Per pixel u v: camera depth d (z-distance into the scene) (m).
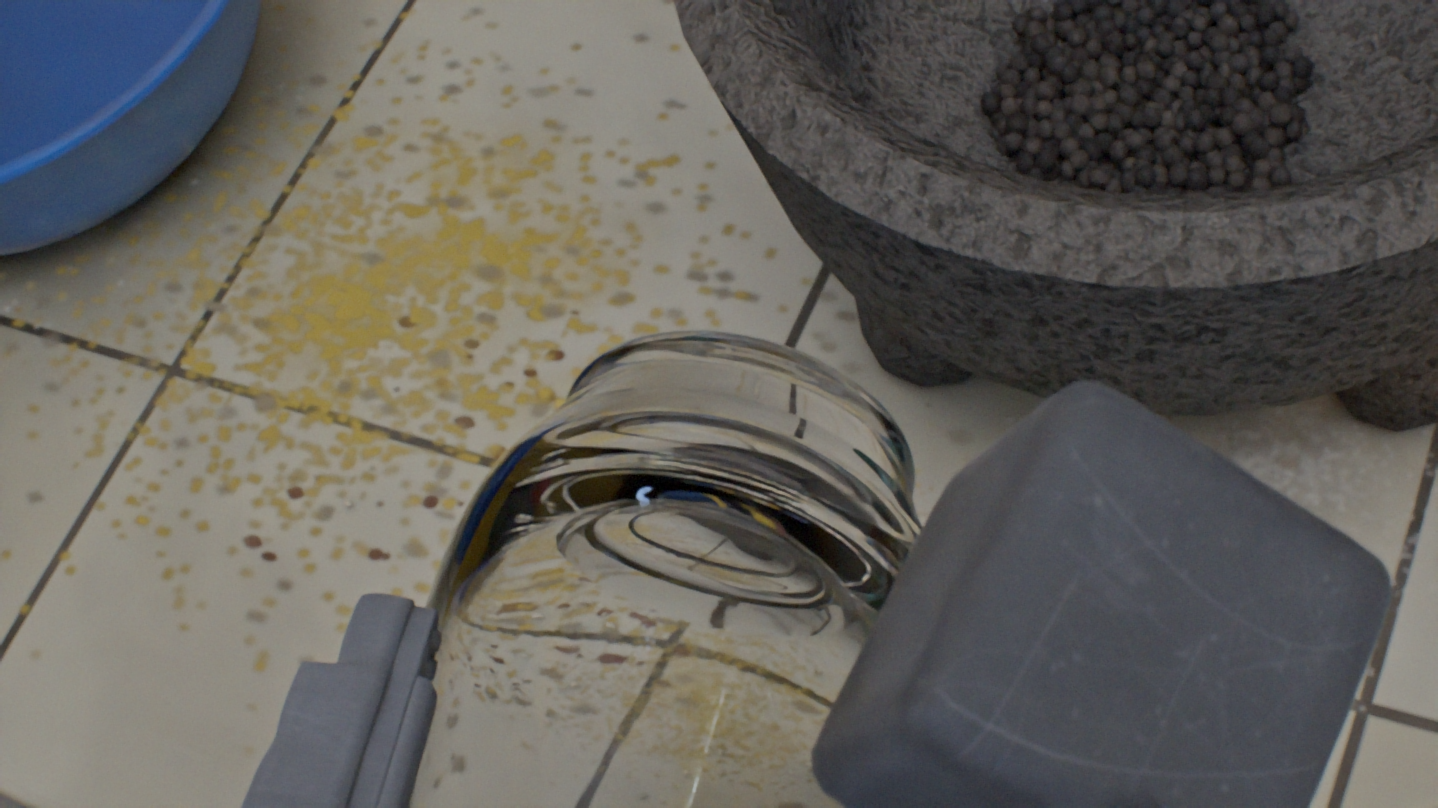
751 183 0.528
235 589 0.487
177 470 0.511
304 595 0.483
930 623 0.116
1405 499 0.442
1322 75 0.443
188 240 0.555
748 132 0.380
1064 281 0.348
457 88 0.566
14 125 0.590
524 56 0.569
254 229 0.551
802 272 0.509
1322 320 0.353
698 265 0.515
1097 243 0.345
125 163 0.518
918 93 0.452
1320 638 0.115
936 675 0.111
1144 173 0.425
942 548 0.124
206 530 0.499
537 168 0.545
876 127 0.368
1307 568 0.116
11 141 0.586
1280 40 0.451
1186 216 0.341
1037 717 0.110
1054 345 0.372
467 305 0.523
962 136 0.447
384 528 0.489
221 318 0.536
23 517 0.512
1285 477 0.451
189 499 0.505
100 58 0.599
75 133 0.495
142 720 0.472
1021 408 0.475
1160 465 0.116
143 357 0.534
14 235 0.522
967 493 0.126
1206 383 0.374
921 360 0.466
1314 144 0.433
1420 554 0.434
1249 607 0.115
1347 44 0.446
